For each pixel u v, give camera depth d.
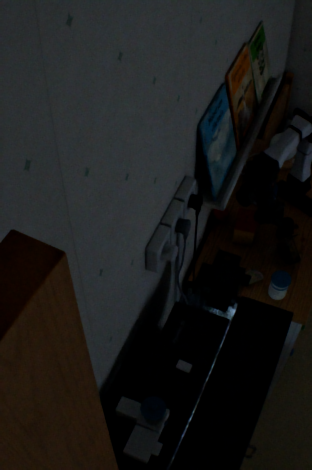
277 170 1.706
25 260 0.304
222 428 1.240
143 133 1.035
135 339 1.481
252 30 1.737
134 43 0.855
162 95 1.071
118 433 1.210
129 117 0.940
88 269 0.978
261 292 1.820
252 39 1.738
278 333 1.405
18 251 0.308
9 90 0.572
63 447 0.425
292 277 1.857
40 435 0.368
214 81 1.445
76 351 0.377
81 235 0.900
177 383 1.293
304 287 1.830
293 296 1.807
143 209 1.186
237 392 1.300
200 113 1.405
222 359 1.360
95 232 0.956
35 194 0.707
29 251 0.308
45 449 0.387
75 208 0.844
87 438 0.480
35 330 0.305
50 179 0.734
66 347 0.357
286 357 1.970
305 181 1.958
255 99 1.821
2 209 0.638
